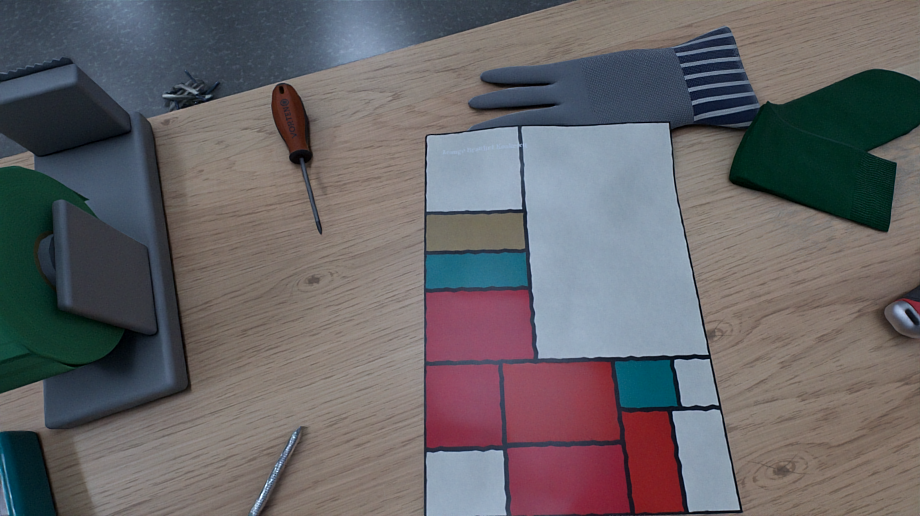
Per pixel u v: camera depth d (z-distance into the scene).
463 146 0.404
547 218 0.384
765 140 0.391
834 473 0.319
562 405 0.335
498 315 0.357
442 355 0.347
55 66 0.337
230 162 0.405
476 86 0.430
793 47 0.443
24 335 0.237
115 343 0.302
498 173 0.394
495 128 0.402
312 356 0.349
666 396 0.336
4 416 0.336
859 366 0.343
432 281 0.367
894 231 0.379
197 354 0.350
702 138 0.410
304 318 0.358
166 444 0.329
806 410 0.333
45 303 0.256
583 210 0.382
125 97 1.476
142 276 0.333
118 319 0.293
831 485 0.316
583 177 0.388
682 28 0.452
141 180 0.373
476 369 0.344
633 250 0.374
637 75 0.411
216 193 0.395
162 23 1.577
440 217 0.385
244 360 0.348
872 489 0.315
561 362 0.345
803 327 0.353
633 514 0.311
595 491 0.316
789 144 0.396
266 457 0.325
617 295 0.361
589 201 0.383
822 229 0.380
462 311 0.358
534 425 0.330
